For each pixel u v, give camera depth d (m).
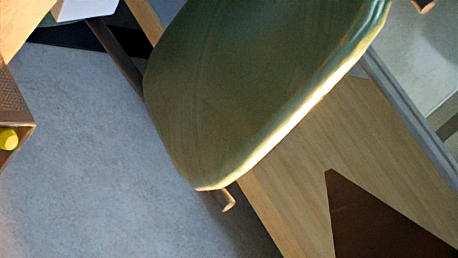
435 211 2.349
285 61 1.018
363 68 2.743
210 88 1.104
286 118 1.021
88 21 1.259
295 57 1.007
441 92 4.099
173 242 1.750
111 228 1.641
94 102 1.892
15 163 1.569
